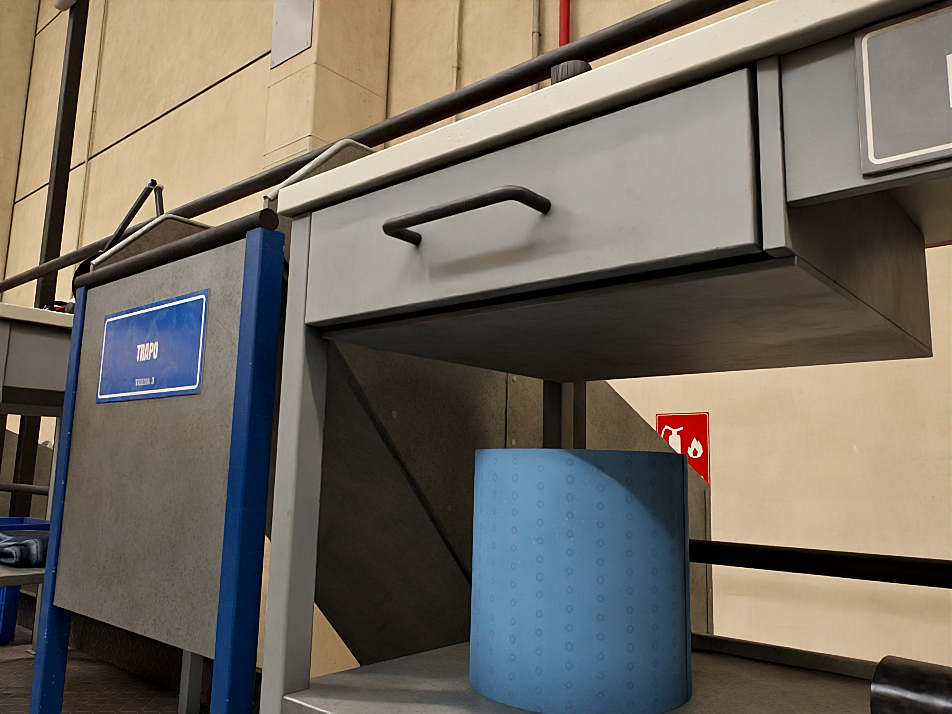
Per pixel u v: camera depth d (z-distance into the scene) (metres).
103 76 6.963
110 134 6.666
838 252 0.469
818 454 2.434
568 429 0.957
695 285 0.451
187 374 0.818
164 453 0.831
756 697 0.637
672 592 0.613
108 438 0.928
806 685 0.678
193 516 0.773
